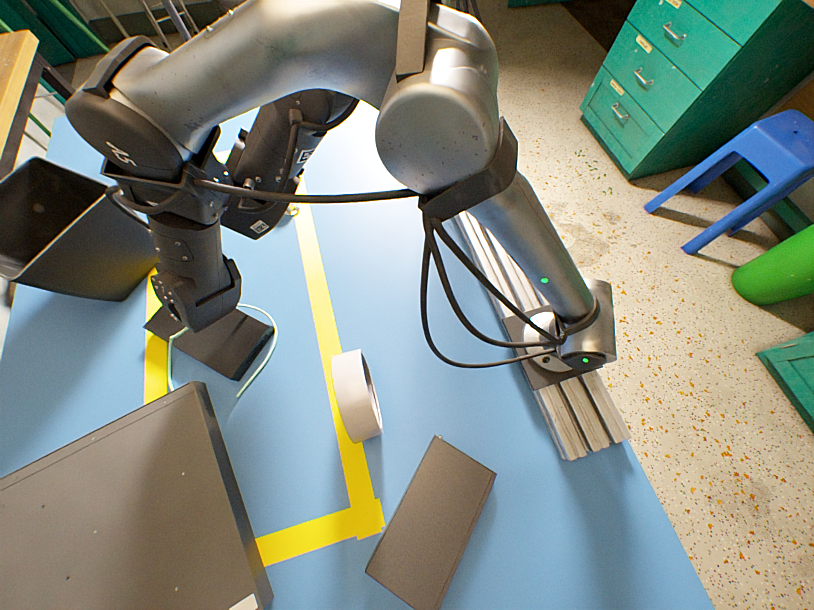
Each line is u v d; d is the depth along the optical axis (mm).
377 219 627
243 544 387
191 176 225
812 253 1090
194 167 226
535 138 1758
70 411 474
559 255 257
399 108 137
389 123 145
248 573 375
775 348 1162
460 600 392
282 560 406
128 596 363
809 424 1153
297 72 151
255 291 560
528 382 498
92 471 415
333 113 272
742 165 1498
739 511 1049
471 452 461
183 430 437
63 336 521
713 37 1082
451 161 156
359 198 204
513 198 196
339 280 571
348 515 427
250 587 369
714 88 1165
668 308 1350
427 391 495
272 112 280
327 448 460
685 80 1207
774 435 1148
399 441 465
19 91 755
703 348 1280
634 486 446
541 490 442
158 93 174
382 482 444
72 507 398
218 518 397
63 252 416
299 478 444
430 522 402
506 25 2223
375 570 381
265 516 425
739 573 980
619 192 1609
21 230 481
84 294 468
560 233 1498
